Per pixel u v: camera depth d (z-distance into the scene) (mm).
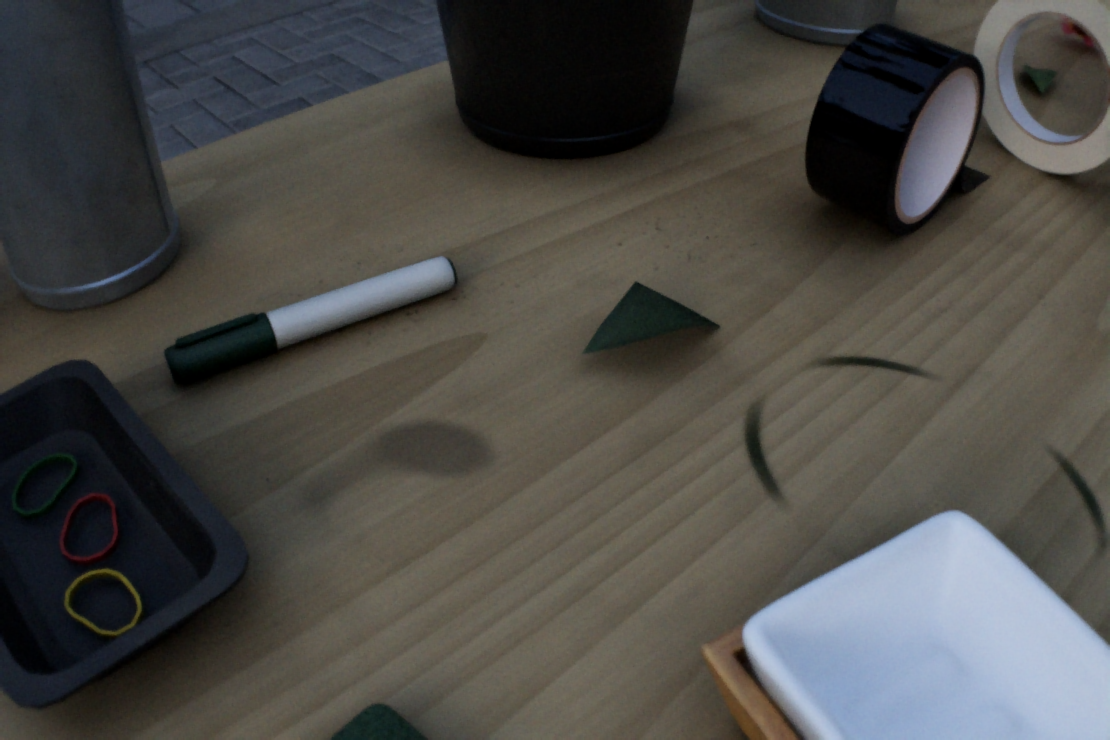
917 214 465
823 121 434
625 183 509
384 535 323
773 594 303
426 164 527
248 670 281
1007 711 241
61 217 392
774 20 687
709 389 381
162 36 2785
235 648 287
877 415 368
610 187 505
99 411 343
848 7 650
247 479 343
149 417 369
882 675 253
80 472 342
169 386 383
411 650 288
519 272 444
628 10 464
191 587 299
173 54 2652
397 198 498
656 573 311
